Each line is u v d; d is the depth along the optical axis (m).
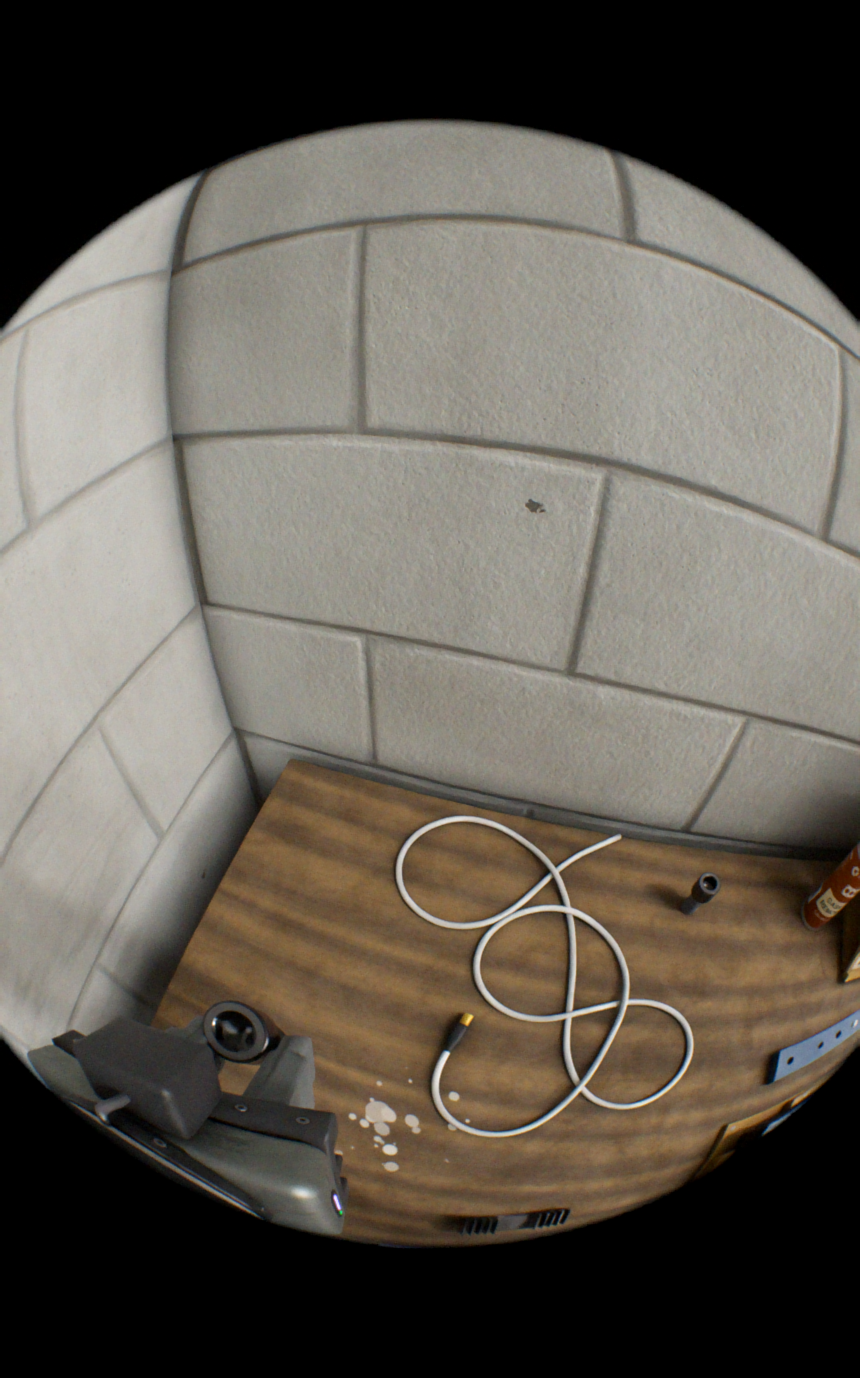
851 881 0.379
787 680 0.414
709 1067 0.337
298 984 0.437
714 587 0.388
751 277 0.196
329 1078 0.360
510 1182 0.261
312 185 0.228
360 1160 0.285
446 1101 0.348
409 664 0.538
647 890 0.525
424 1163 0.287
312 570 0.496
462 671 0.524
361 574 0.484
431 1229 0.194
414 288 0.301
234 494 0.461
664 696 0.476
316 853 0.558
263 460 0.430
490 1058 0.385
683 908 0.496
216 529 0.493
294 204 0.247
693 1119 0.283
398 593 0.486
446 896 0.526
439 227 0.257
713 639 0.418
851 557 0.317
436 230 0.259
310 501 0.447
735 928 0.471
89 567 0.372
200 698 0.600
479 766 0.605
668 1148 0.257
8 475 0.237
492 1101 0.347
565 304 0.282
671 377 0.294
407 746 0.617
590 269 0.255
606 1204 0.195
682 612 0.413
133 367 0.330
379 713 0.595
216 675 0.630
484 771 0.608
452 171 0.208
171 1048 0.088
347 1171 0.270
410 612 0.496
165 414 0.404
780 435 0.284
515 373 0.331
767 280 0.188
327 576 0.495
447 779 0.635
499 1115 0.333
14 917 0.284
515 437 0.365
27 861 0.318
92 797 0.420
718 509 0.347
